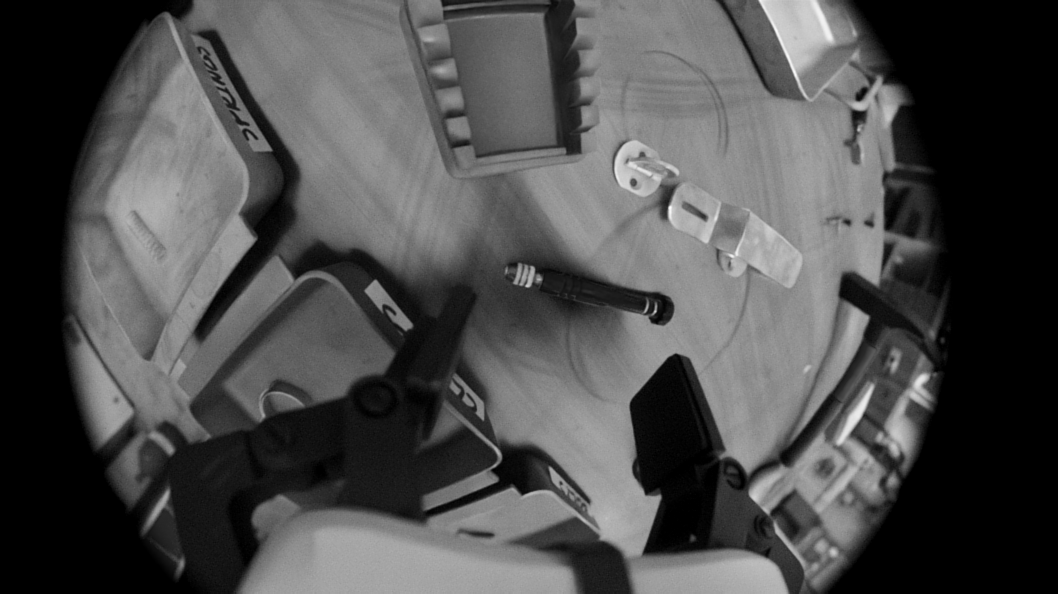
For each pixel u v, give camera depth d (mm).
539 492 144
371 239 126
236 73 87
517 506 198
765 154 139
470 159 92
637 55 114
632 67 116
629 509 239
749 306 174
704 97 124
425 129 115
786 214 155
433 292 138
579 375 166
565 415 175
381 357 141
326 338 133
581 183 132
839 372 263
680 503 60
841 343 235
